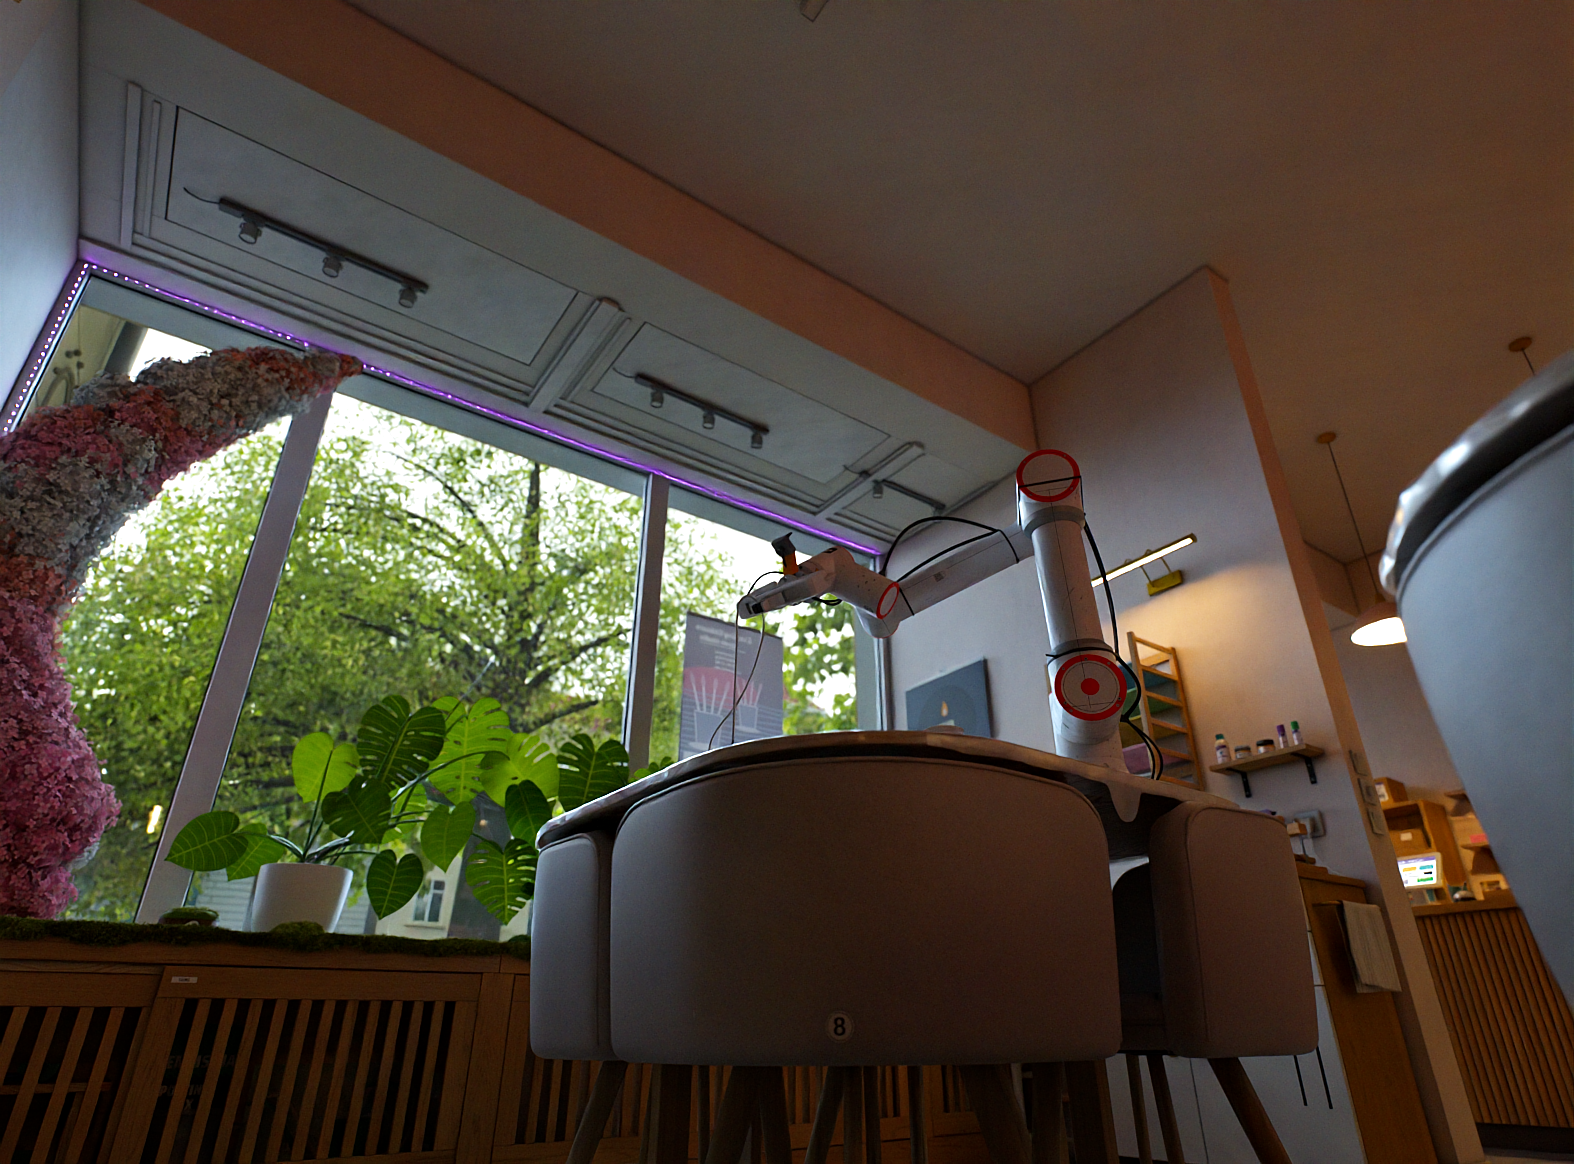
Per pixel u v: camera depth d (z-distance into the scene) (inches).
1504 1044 142.92
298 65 109.91
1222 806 49.52
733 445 176.95
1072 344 177.78
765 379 159.21
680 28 121.37
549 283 138.51
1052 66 126.54
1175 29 121.97
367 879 108.30
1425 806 219.02
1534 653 19.60
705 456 179.63
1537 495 19.41
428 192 123.36
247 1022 83.69
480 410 163.89
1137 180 143.61
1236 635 136.18
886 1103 121.15
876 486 185.55
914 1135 61.18
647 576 171.69
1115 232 152.93
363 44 117.11
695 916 41.00
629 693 161.84
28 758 86.95
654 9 119.09
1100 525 163.48
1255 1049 45.17
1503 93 130.63
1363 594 255.71
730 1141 43.71
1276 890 49.63
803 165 140.69
